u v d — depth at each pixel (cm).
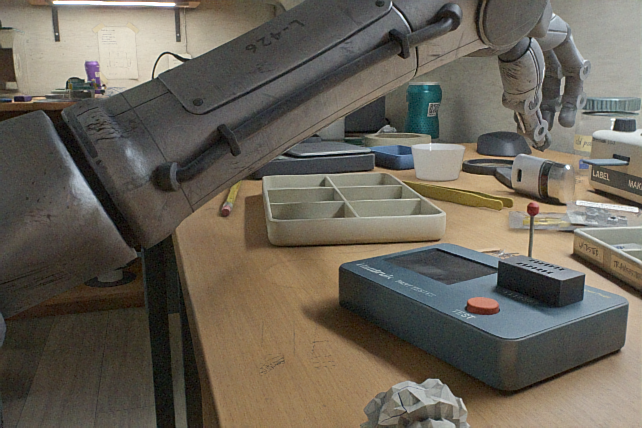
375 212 48.3
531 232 27.8
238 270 37.2
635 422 20.9
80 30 258.3
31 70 256.5
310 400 22.5
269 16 277.4
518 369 22.4
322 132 124.1
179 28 267.9
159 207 27.5
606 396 22.5
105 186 26.0
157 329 98.0
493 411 21.6
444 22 30.3
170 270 100.1
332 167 71.2
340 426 20.8
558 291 24.9
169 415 101.5
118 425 160.6
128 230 27.8
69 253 25.8
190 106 27.7
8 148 24.9
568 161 79.9
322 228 41.7
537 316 24.1
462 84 119.7
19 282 25.2
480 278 28.6
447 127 126.8
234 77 28.6
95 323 226.2
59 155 25.1
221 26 272.9
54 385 181.5
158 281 96.5
